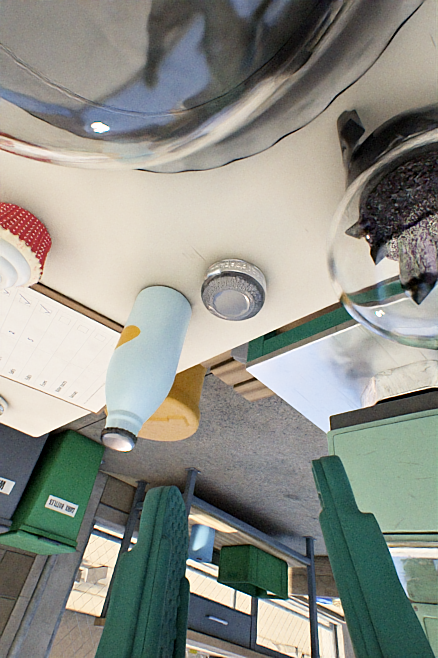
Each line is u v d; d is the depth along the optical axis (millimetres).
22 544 2270
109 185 295
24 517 2155
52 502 2271
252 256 323
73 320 419
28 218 321
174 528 145
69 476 2402
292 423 2036
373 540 113
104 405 564
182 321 352
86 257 354
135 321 334
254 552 3098
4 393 587
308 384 641
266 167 265
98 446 2626
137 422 290
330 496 129
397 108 231
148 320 331
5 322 440
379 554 110
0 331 455
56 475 2346
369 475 503
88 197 306
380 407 555
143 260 345
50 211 322
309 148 252
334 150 251
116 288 379
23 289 392
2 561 2411
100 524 3026
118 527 3021
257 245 314
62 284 386
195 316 392
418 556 428
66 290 392
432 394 516
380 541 113
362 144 220
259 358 628
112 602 119
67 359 480
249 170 269
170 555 130
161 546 130
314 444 2171
